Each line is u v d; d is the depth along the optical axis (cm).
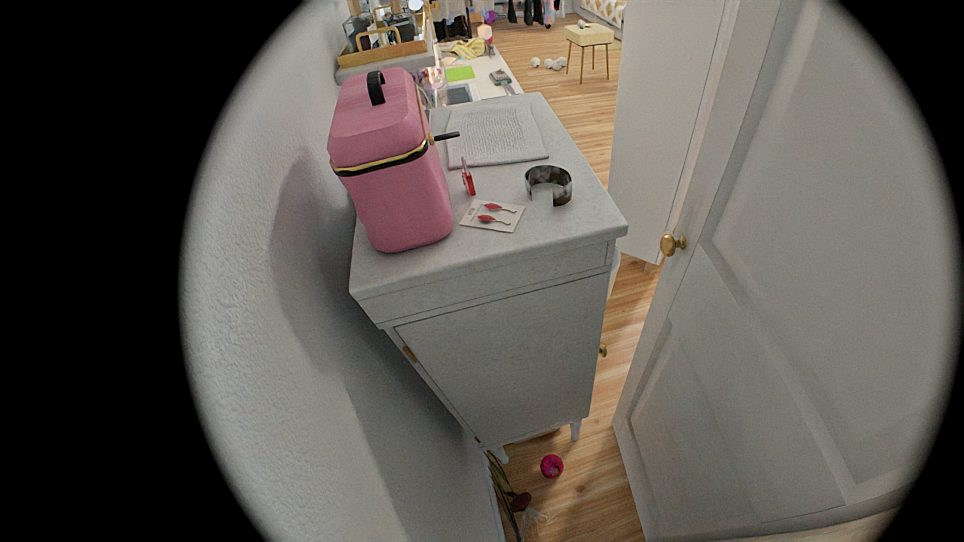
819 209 26.1
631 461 104.8
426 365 51.5
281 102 33.6
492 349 54.1
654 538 91.2
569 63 358.2
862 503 24.1
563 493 111.9
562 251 42.2
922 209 17.7
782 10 24.3
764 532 39.0
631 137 122.8
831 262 25.9
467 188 44.5
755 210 34.0
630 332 150.9
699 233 45.1
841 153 23.0
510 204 43.8
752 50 28.9
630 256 179.4
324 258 38.9
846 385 25.9
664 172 126.4
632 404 94.0
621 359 142.9
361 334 44.7
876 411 23.1
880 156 19.9
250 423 20.5
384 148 29.4
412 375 62.7
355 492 31.7
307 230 36.0
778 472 35.6
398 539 37.1
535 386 70.4
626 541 103.0
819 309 27.9
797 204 28.4
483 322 47.9
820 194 25.7
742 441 42.3
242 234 24.3
